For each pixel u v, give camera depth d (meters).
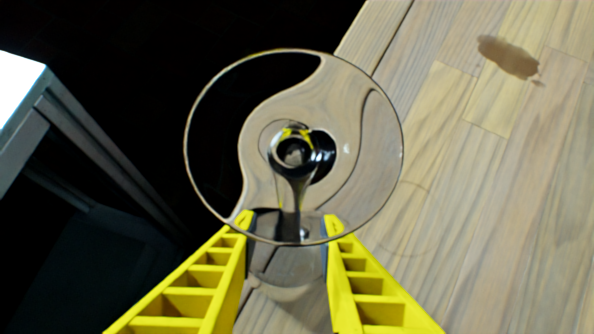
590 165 0.349
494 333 0.294
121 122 1.351
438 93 0.372
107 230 0.959
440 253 0.315
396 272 0.308
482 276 0.309
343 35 1.530
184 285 0.110
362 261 0.126
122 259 0.934
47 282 0.909
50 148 1.306
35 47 1.452
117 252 0.940
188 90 1.409
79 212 1.087
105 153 0.567
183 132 1.345
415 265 0.310
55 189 0.921
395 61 0.384
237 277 0.118
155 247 1.047
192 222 1.229
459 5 0.414
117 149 0.581
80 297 0.900
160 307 0.097
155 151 1.315
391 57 0.386
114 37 1.483
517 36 0.401
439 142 0.352
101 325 0.879
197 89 1.412
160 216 0.814
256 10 1.558
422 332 0.086
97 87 1.399
